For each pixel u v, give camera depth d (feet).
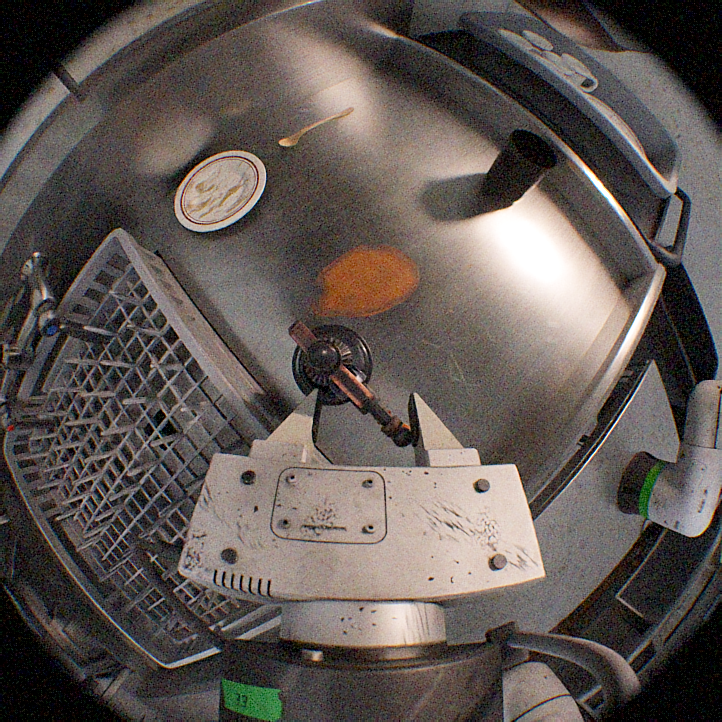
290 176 1.236
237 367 1.105
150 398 1.059
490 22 0.943
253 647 0.191
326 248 1.226
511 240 1.264
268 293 1.208
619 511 1.516
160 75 0.569
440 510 0.337
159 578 0.271
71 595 1.033
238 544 0.285
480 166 1.280
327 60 1.050
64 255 0.872
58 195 0.623
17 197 0.441
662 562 1.846
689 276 1.768
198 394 1.611
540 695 0.632
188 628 1.052
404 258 1.237
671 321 1.669
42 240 0.690
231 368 1.046
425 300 1.232
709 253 1.338
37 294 0.684
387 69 1.303
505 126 1.218
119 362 0.999
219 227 1.146
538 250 1.269
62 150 0.494
